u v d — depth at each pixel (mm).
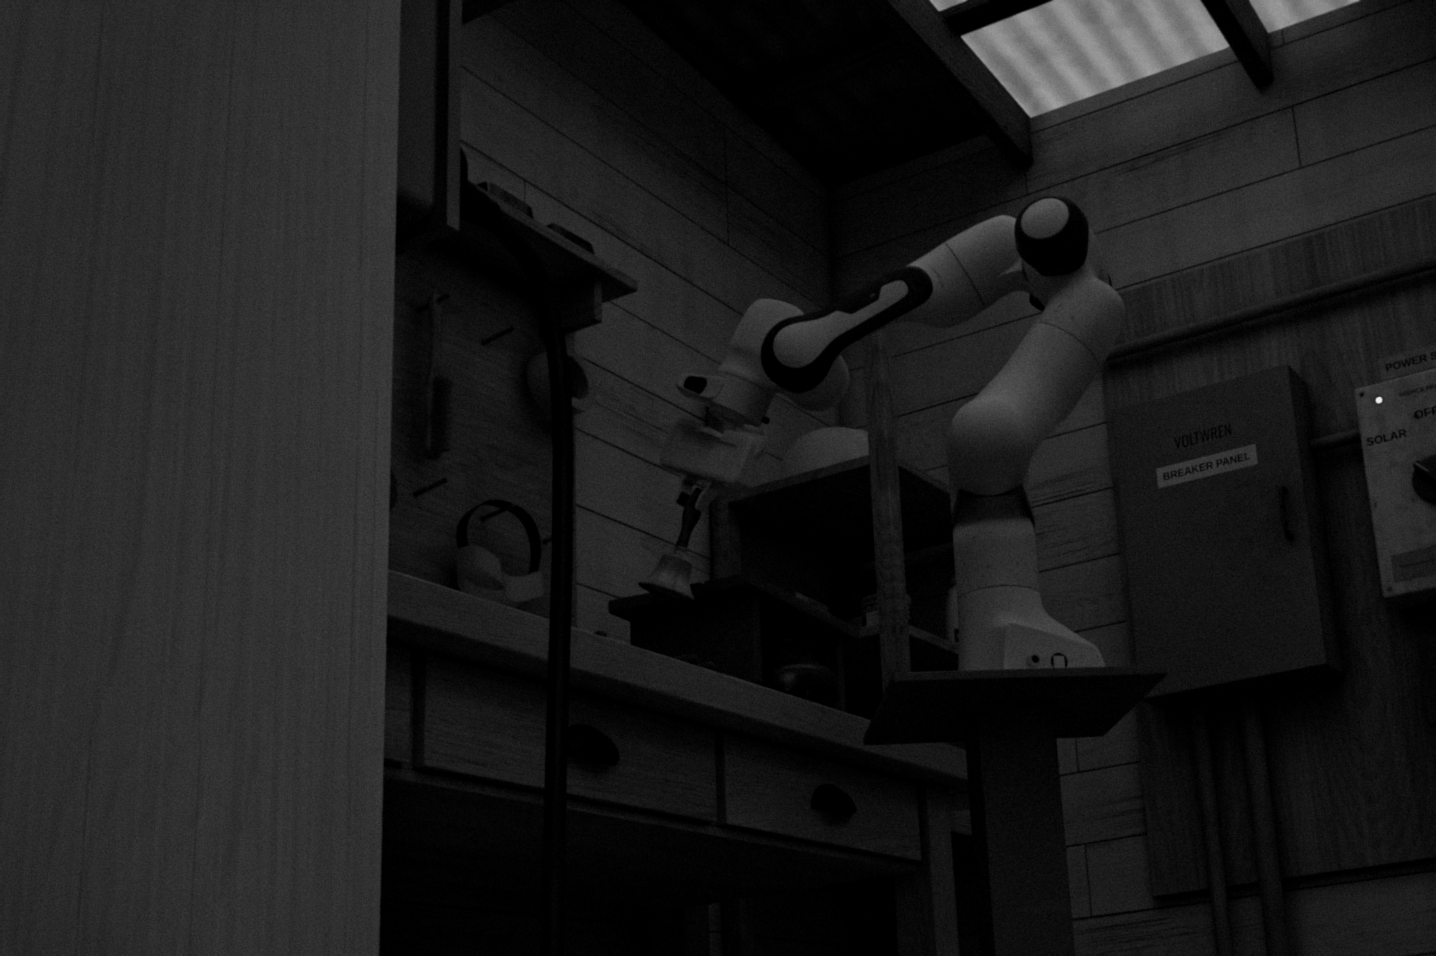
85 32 332
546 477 2883
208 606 331
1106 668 2113
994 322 3719
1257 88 3543
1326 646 3091
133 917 305
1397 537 3079
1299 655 3097
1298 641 3104
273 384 356
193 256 344
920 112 3825
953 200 3839
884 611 3088
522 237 545
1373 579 3188
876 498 3148
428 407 2608
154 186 339
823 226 3957
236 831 327
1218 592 3195
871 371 3214
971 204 3814
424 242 460
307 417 363
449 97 463
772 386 2493
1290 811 3167
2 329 304
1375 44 3441
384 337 387
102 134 331
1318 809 3144
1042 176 3742
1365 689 3151
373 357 383
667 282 3352
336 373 372
